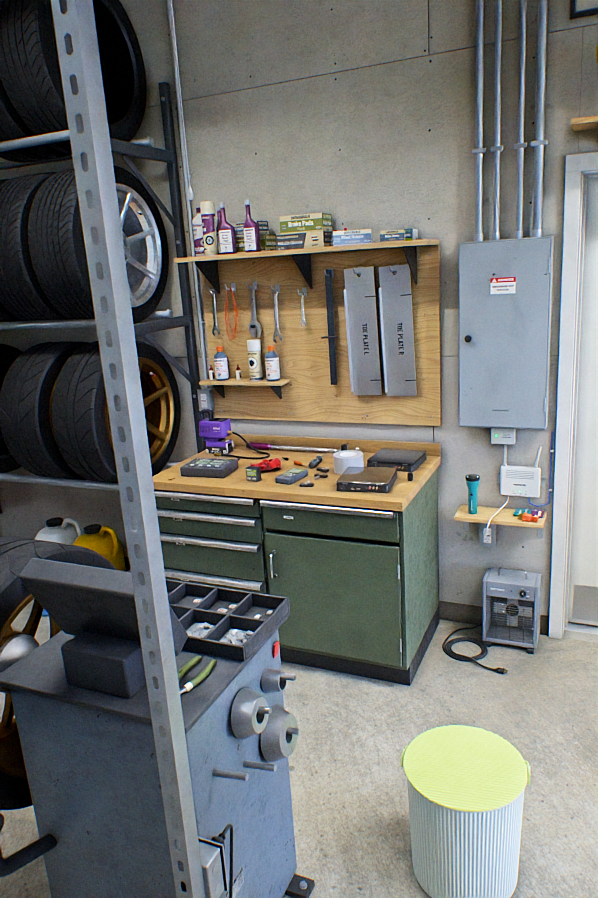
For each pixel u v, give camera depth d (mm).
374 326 3096
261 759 1764
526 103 2666
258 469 2950
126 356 1063
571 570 3220
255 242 3045
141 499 1116
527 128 2687
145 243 3332
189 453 3769
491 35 2652
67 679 1555
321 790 2357
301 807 2289
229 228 3082
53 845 1695
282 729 1751
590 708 2685
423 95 2807
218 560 3062
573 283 2751
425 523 3003
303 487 2840
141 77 3190
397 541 2677
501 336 2835
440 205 2894
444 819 1812
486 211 2828
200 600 1910
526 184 2741
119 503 4075
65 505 4261
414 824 1931
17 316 3212
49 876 1761
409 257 2868
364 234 2916
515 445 3036
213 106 3182
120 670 1476
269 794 1820
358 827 2193
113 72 3282
